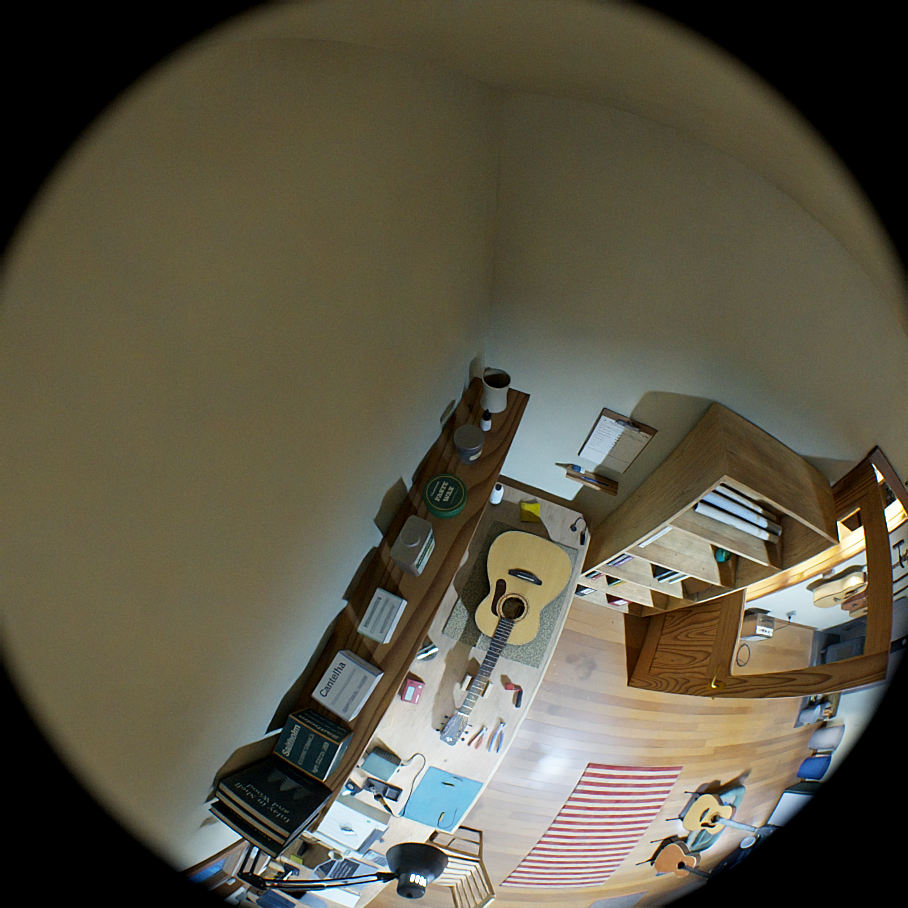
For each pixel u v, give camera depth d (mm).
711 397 753
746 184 242
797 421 573
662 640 1623
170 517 198
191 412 198
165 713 169
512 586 1242
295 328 281
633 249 562
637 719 1495
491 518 1517
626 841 736
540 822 1067
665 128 257
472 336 866
